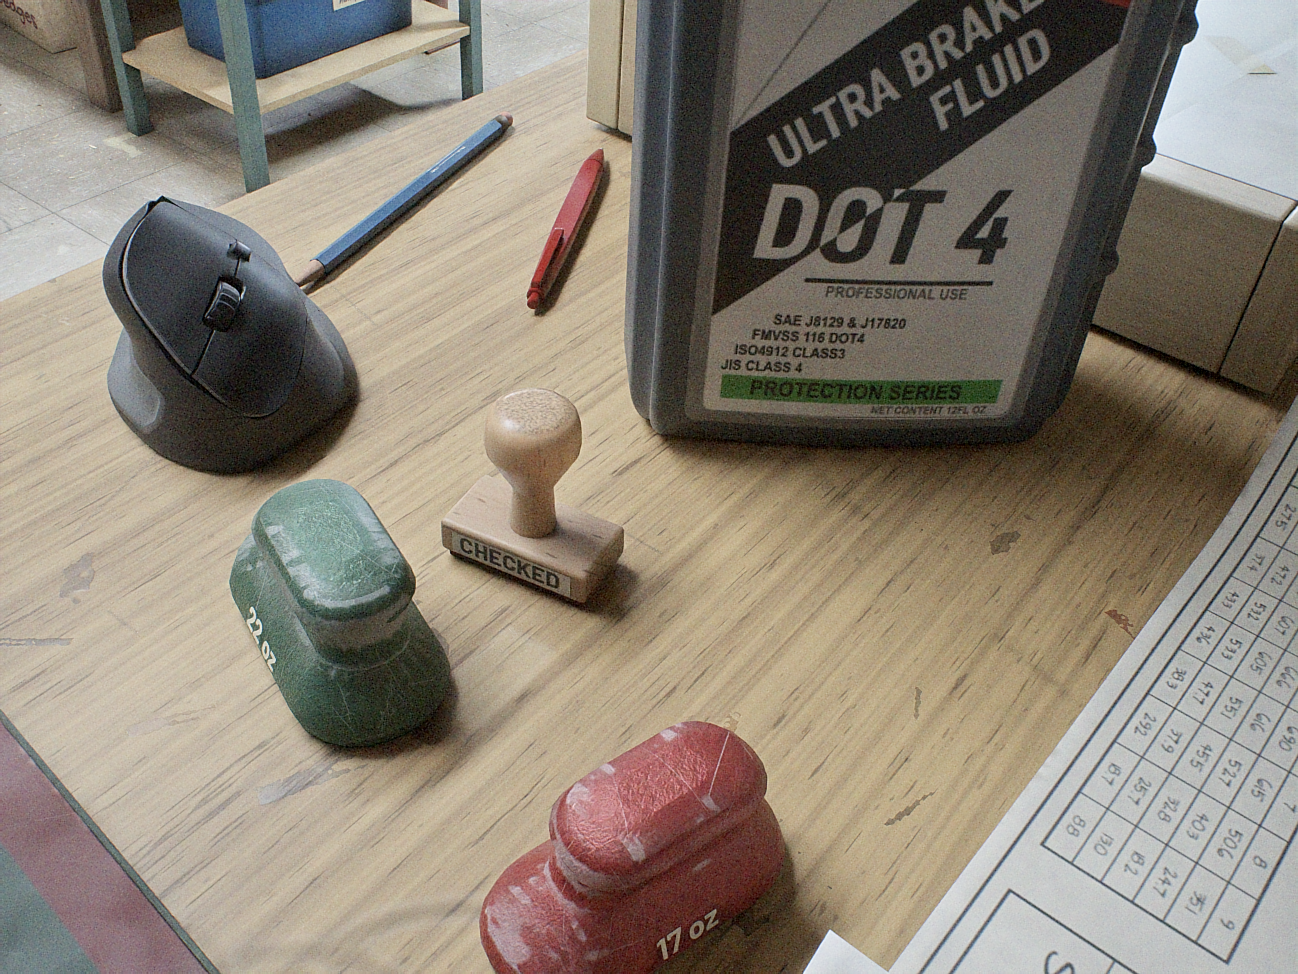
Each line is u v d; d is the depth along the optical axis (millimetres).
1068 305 403
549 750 339
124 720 338
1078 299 402
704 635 374
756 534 408
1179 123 498
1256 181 464
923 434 435
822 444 439
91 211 2192
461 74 2576
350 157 582
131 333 398
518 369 467
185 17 2295
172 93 2553
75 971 267
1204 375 492
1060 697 365
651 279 404
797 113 355
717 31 340
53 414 431
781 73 348
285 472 416
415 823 320
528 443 348
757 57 345
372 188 561
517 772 333
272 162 2364
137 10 2432
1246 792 342
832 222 377
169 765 328
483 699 351
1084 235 386
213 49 2294
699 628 376
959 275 391
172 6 2487
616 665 363
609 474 426
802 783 336
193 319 396
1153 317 488
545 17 2972
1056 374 421
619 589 386
